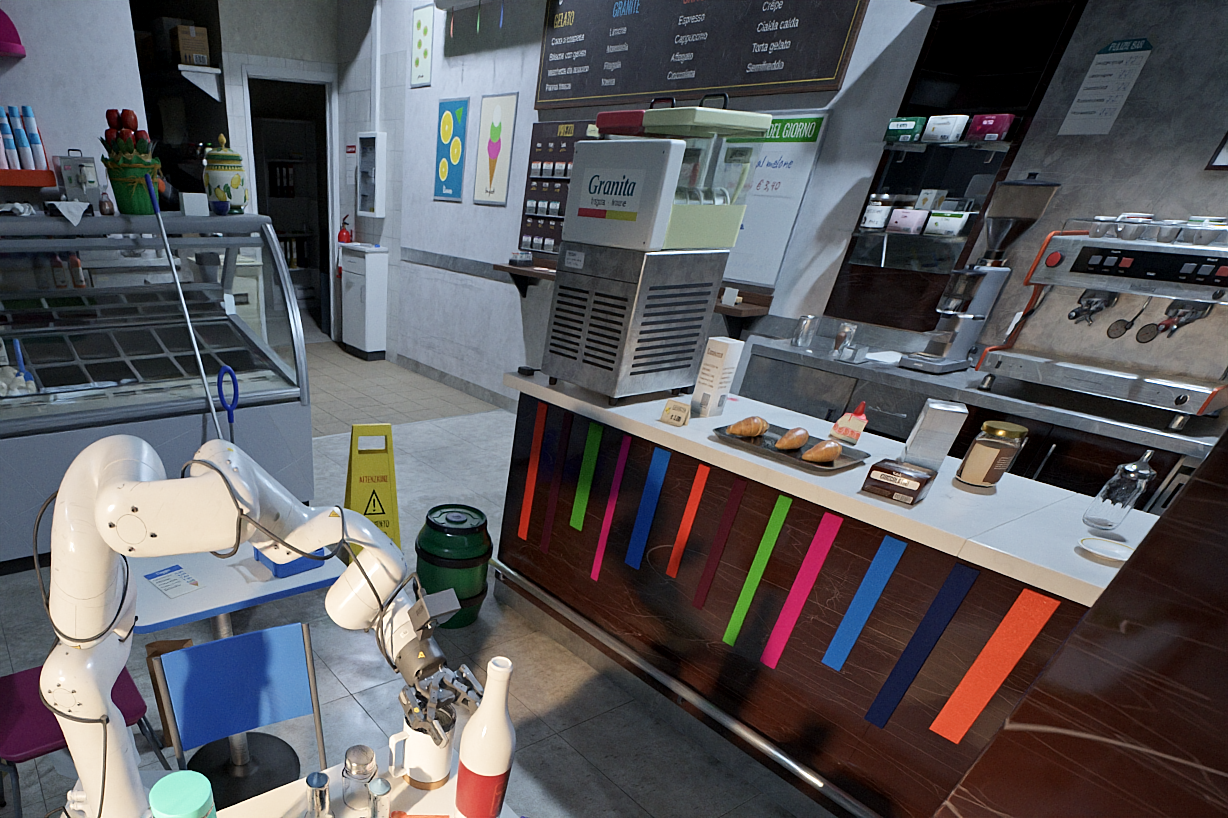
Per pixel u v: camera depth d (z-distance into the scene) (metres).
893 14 2.937
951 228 2.867
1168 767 0.421
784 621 1.995
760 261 3.673
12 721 1.687
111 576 0.863
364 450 3.292
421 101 5.610
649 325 2.118
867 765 1.910
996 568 1.449
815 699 1.987
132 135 2.979
